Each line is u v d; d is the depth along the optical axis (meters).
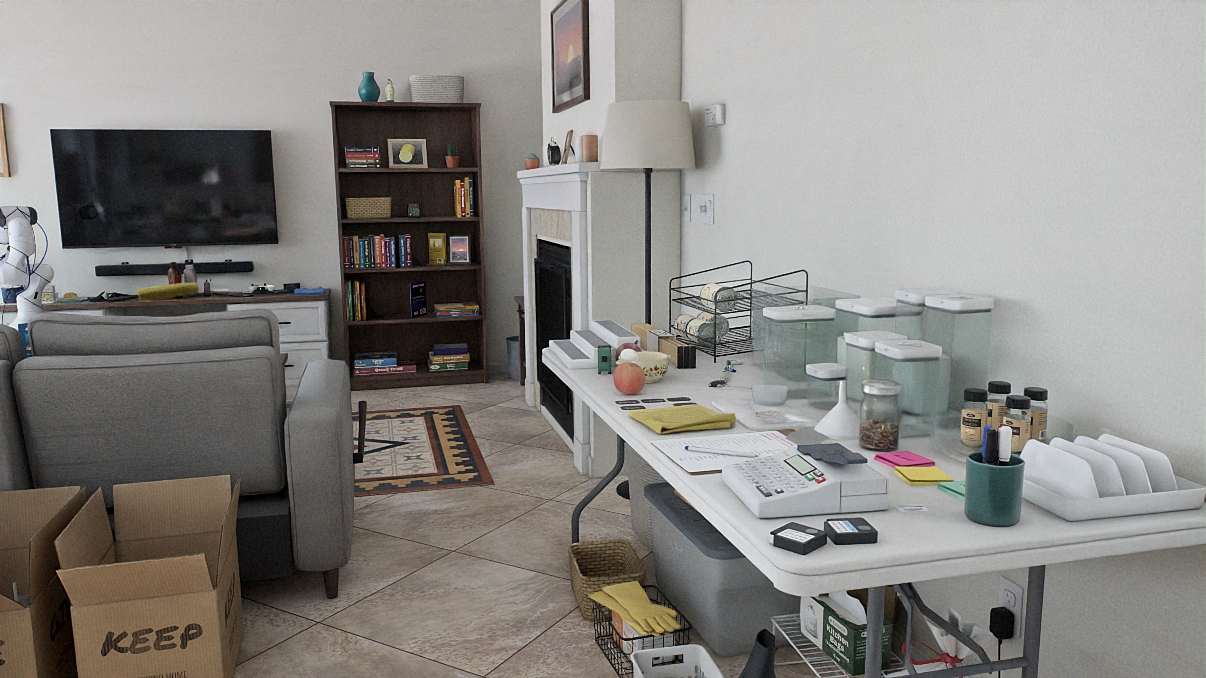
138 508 2.480
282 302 5.454
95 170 5.392
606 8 3.786
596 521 3.439
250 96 5.628
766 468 1.506
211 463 2.682
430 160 5.934
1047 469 1.475
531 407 5.275
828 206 2.628
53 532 2.206
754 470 1.506
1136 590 1.615
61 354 2.608
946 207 2.092
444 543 3.239
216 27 5.522
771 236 3.011
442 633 2.577
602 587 2.528
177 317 2.702
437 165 5.950
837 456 1.438
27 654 2.089
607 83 3.830
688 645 2.253
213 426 2.650
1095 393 1.685
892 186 2.303
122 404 2.564
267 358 2.640
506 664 2.404
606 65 3.831
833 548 1.275
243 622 2.656
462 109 5.840
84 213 5.412
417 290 5.856
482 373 5.940
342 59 5.727
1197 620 1.497
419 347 6.101
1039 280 1.812
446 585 2.892
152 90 5.488
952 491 1.488
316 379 3.131
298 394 2.936
